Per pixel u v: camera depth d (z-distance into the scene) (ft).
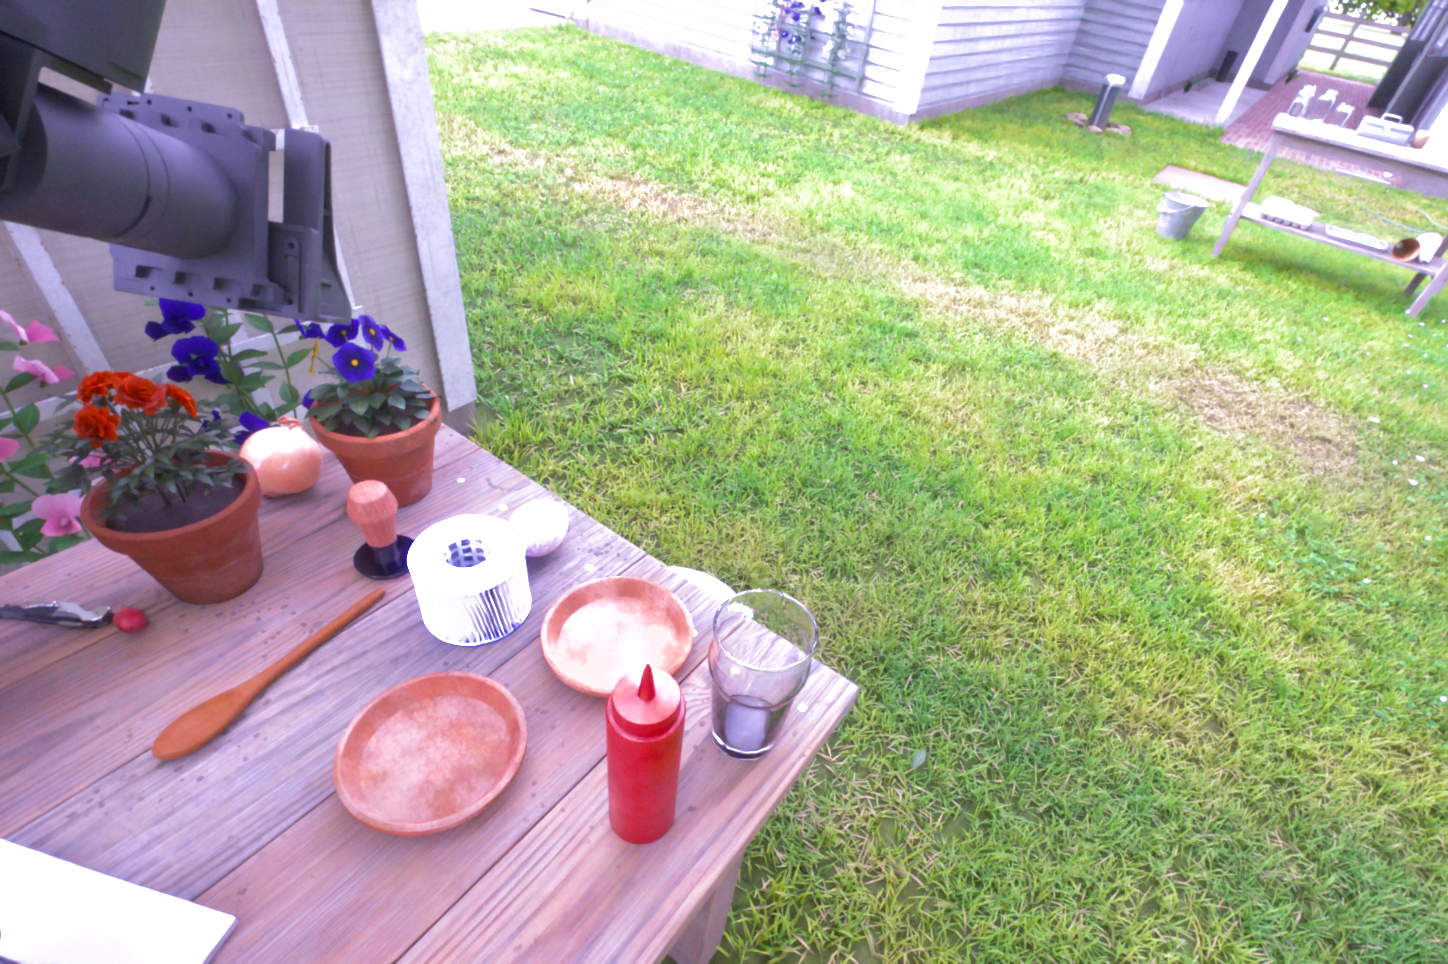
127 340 4.384
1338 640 6.534
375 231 5.338
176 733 1.919
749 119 18.044
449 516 2.715
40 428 4.233
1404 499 8.521
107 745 1.895
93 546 2.373
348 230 5.171
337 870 1.751
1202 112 30.175
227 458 2.250
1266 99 36.809
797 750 2.183
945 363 9.517
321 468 2.665
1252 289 13.669
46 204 0.914
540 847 1.862
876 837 4.531
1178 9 26.007
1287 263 15.014
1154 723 5.522
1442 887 4.769
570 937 1.715
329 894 1.709
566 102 16.734
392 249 5.514
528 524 2.490
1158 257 14.117
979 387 9.067
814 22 19.785
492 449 6.865
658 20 22.411
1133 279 12.948
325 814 1.844
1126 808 4.811
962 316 10.706
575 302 9.347
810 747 2.197
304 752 1.958
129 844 1.727
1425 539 7.817
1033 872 4.502
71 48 0.873
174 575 2.120
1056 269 12.743
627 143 14.795
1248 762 5.315
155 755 1.851
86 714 1.949
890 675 5.504
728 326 9.329
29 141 0.877
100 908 1.592
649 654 2.348
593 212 11.811
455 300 6.104
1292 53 40.966
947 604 6.174
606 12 23.282
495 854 1.832
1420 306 13.320
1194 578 6.909
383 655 2.222
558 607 2.372
